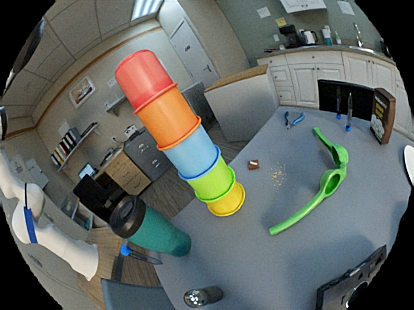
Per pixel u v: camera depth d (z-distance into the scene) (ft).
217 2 4.456
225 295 0.436
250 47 6.070
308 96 4.064
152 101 0.482
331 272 0.217
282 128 1.313
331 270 0.227
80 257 0.632
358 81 1.641
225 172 0.781
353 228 0.295
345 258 0.210
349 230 0.311
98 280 0.571
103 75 5.138
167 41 6.505
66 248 0.530
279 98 5.428
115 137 6.571
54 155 3.734
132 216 0.509
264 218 0.746
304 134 1.072
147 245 0.558
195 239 0.854
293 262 0.426
